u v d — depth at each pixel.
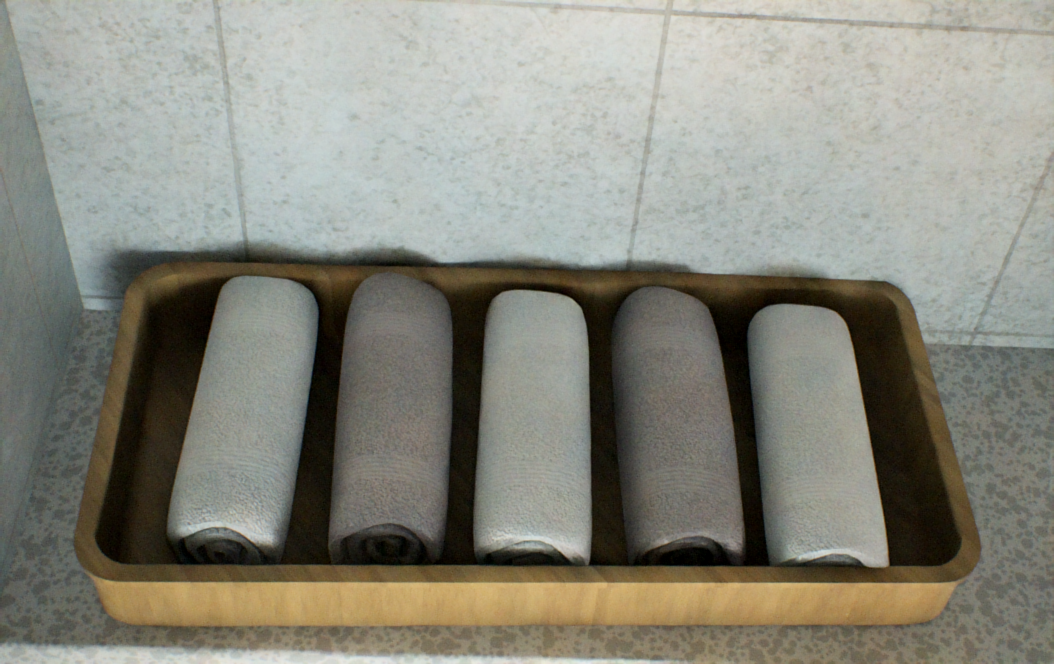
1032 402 0.769
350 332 0.700
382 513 0.621
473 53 0.641
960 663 0.659
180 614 0.629
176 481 0.635
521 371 0.681
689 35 0.635
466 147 0.682
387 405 0.659
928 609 0.656
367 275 0.729
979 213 0.719
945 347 0.792
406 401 0.663
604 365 0.756
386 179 0.696
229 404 0.654
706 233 0.727
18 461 0.661
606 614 0.645
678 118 0.670
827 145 0.684
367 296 0.708
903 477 0.719
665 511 0.634
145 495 0.679
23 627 0.635
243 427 0.645
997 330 0.786
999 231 0.729
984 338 0.791
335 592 0.621
